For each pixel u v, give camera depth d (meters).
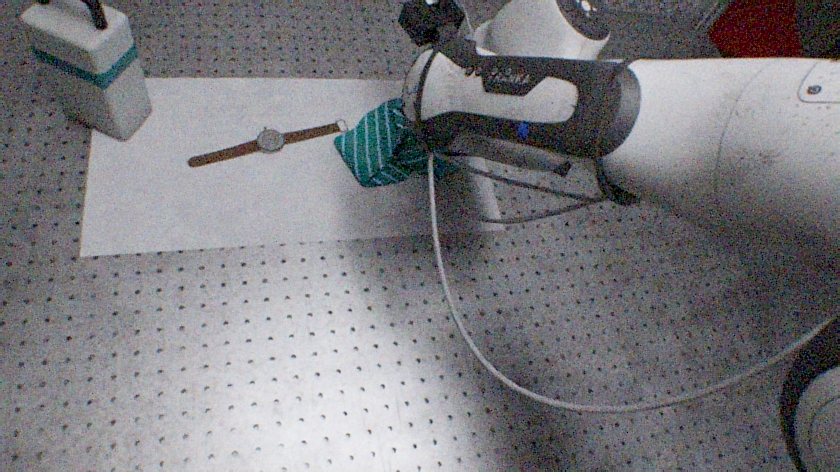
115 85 0.608
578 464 0.640
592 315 0.742
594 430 0.665
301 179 0.729
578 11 0.461
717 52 1.130
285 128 0.760
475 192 0.789
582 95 0.317
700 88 0.283
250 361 0.614
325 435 0.588
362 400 0.615
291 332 0.631
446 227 0.749
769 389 0.758
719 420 0.714
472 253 0.741
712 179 0.275
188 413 0.564
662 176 0.301
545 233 0.786
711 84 0.280
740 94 0.264
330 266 0.682
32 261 0.597
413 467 0.595
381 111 0.792
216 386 0.583
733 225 0.279
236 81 0.778
